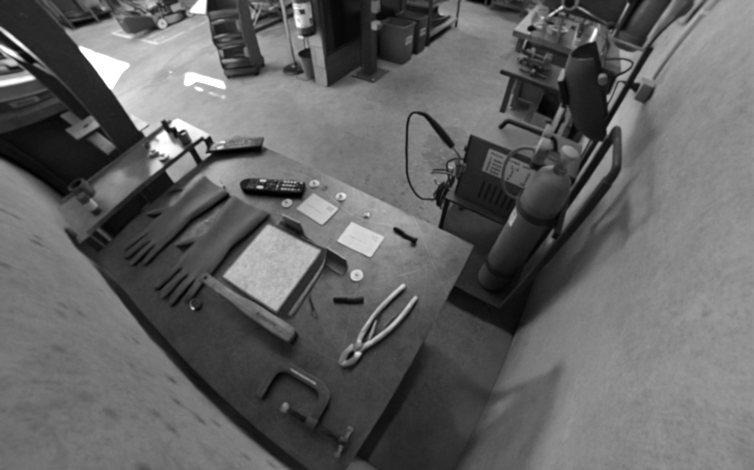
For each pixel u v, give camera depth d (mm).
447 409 1217
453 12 4345
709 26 664
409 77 2892
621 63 1451
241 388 554
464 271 1476
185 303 659
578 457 447
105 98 807
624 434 378
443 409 1218
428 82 2836
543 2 1140
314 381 557
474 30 3837
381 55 3104
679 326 380
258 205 839
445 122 2432
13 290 331
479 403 1227
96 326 421
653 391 368
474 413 1203
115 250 742
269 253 735
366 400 550
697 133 527
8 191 692
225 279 696
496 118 1203
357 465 915
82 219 760
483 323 1451
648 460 322
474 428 1164
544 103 2291
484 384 1277
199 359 583
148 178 839
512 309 1491
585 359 629
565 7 1074
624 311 563
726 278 337
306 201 844
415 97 2661
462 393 1257
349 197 856
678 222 491
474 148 1169
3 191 665
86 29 4771
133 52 3814
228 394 545
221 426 469
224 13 2415
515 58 1505
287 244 751
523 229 1008
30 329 289
